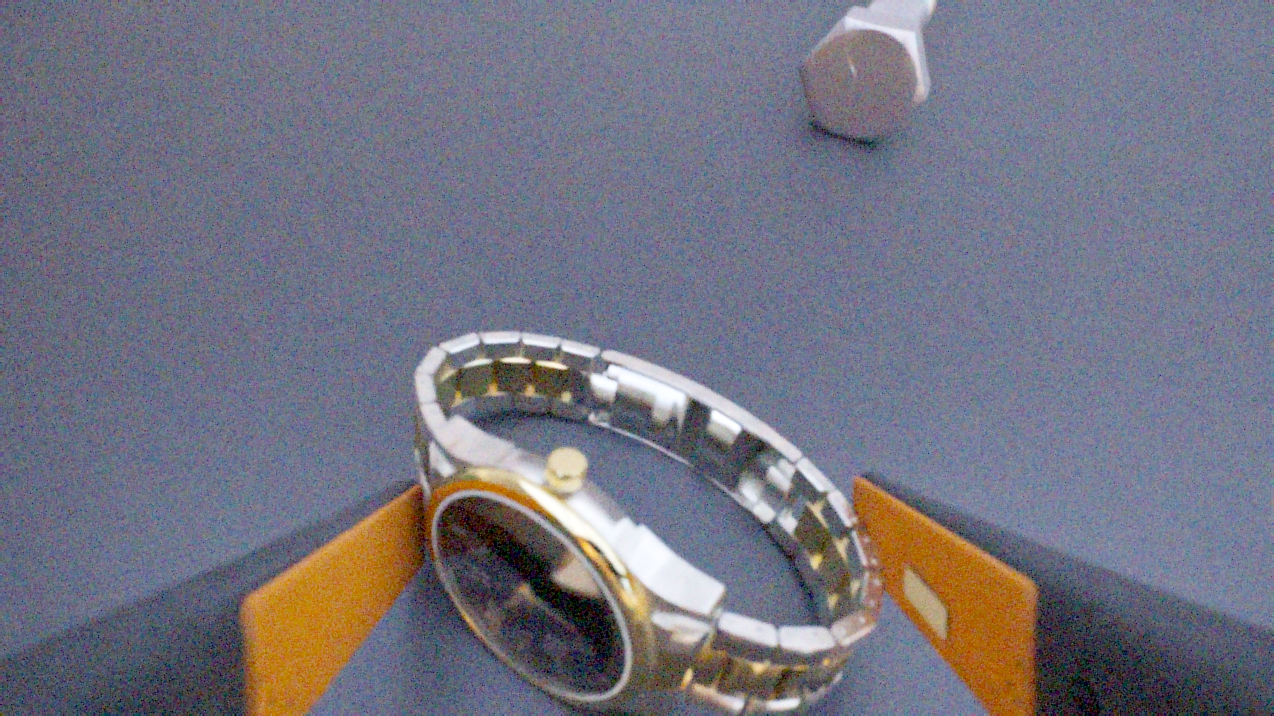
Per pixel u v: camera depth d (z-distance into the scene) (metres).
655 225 0.190
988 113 0.254
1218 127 0.260
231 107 0.219
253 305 0.157
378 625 0.109
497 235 0.182
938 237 0.196
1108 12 0.344
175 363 0.144
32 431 0.130
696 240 0.187
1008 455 0.142
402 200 0.190
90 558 0.114
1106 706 0.053
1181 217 0.213
